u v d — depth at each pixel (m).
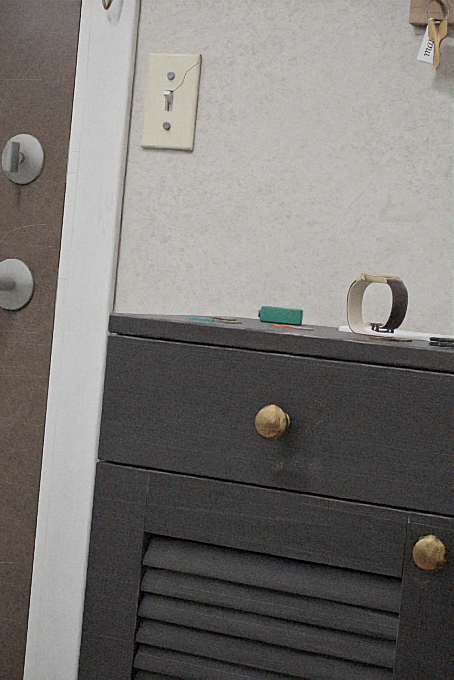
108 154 1.924
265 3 1.847
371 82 1.788
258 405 1.509
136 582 1.568
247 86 1.857
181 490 1.546
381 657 1.457
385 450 1.451
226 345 1.525
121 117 1.916
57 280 1.973
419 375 1.437
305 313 1.824
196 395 1.538
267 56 1.846
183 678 1.559
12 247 2.007
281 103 1.838
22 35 2.000
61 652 1.954
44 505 1.982
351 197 1.799
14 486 2.005
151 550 1.569
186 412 1.543
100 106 1.929
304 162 1.825
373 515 1.457
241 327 1.518
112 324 1.580
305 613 1.491
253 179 1.854
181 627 1.559
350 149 1.799
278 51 1.840
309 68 1.822
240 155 1.861
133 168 1.926
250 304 1.856
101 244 1.929
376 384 1.455
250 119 1.856
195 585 1.547
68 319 1.950
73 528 1.946
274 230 1.842
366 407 1.459
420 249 1.762
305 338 1.487
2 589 2.014
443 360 1.426
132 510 1.570
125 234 1.931
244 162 1.859
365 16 1.791
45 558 1.965
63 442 1.953
